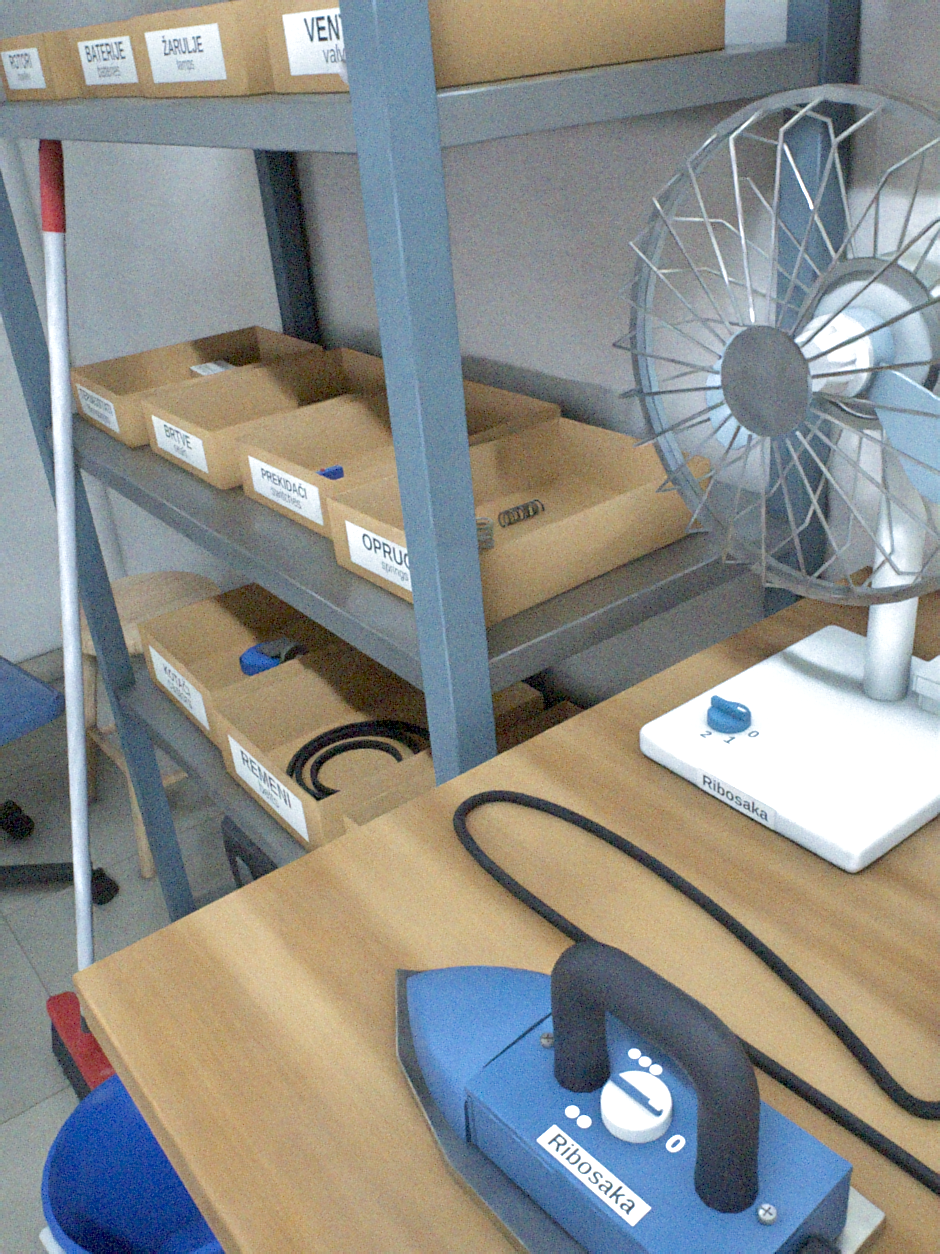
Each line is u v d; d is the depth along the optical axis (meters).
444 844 0.682
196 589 2.110
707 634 1.159
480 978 0.534
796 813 0.644
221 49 0.816
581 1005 0.439
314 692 1.411
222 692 1.373
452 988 0.533
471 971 0.544
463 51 0.667
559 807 0.692
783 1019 0.544
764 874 0.634
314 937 0.621
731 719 0.715
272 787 1.247
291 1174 0.493
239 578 2.184
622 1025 0.490
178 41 0.863
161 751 2.459
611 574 0.895
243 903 0.651
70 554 1.347
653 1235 0.406
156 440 1.248
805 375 0.544
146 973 0.608
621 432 1.157
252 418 1.332
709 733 0.718
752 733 0.714
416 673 0.813
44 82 1.136
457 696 0.776
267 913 0.642
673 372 1.069
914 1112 0.488
